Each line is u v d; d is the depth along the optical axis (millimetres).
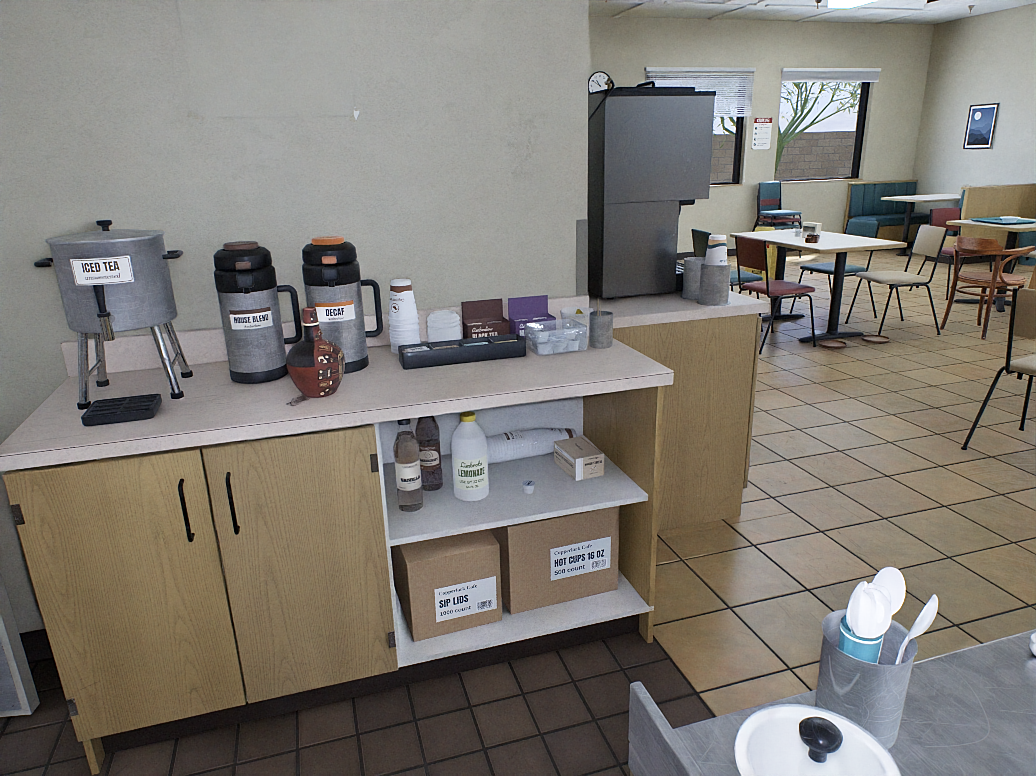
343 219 2088
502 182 2193
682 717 1906
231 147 1947
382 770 1769
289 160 1999
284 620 1786
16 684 1936
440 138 2100
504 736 1862
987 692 753
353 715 1949
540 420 2453
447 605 2026
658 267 2792
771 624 2266
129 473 1568
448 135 2104
